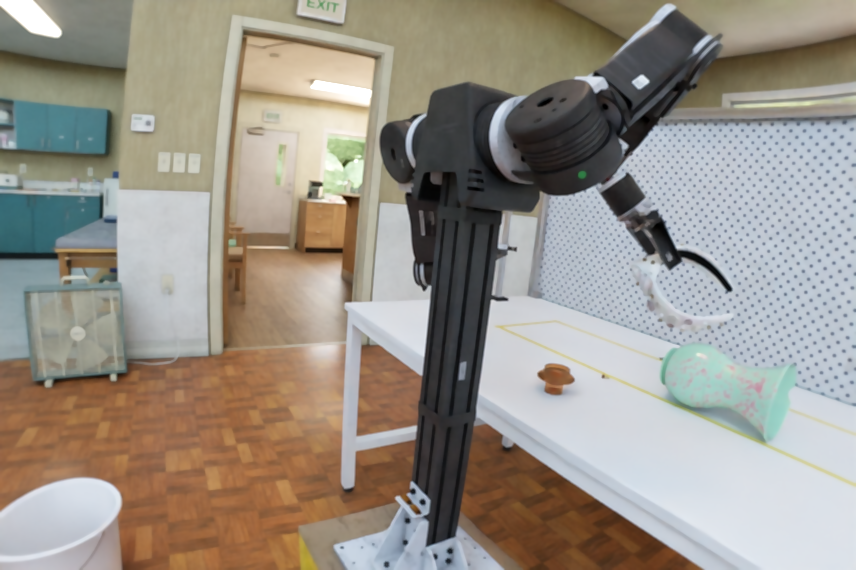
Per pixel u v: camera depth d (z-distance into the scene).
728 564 0.447
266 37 2.517
